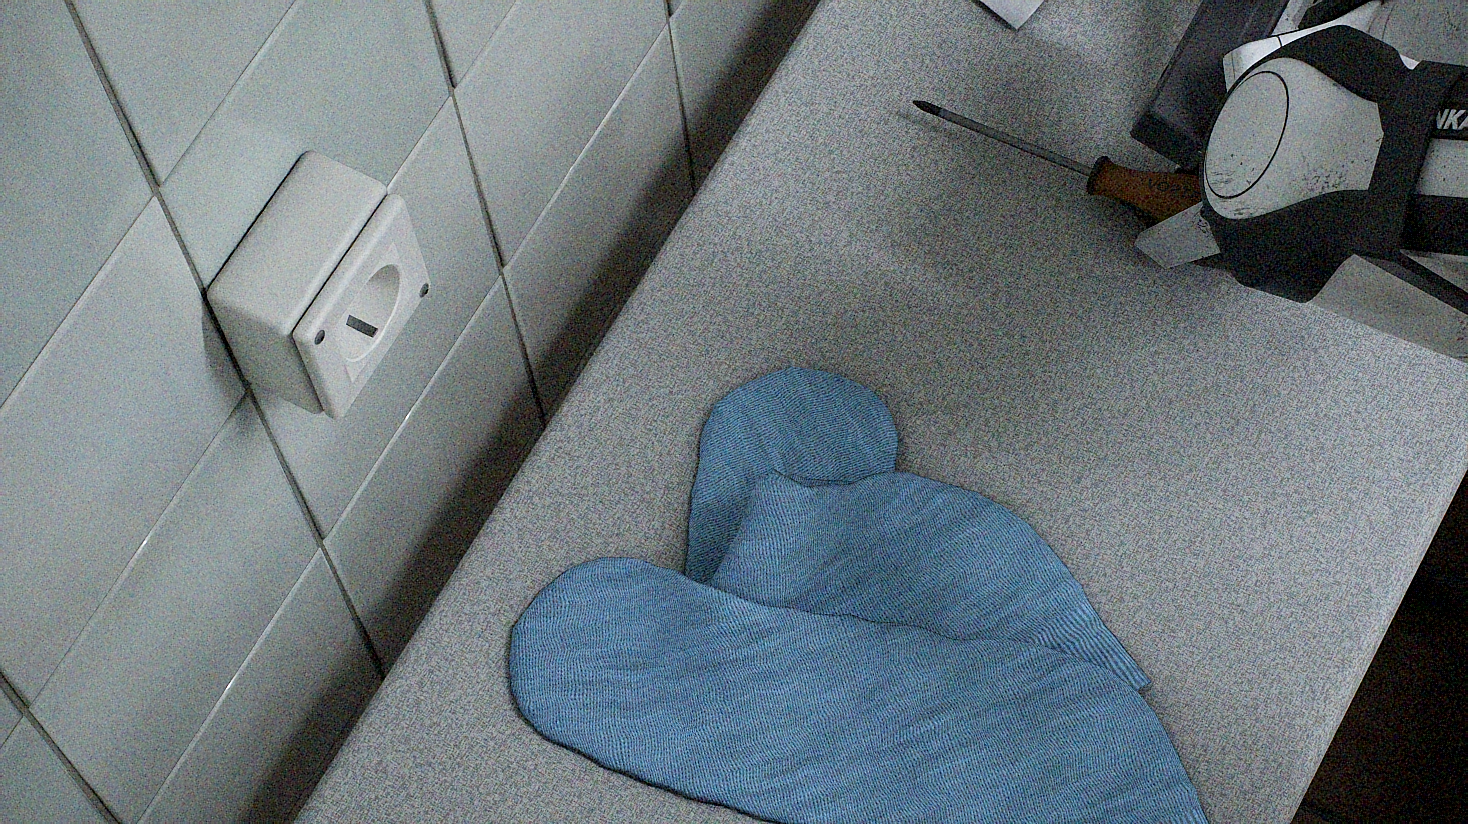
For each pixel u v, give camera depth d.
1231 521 1.325
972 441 1.351
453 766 1.299
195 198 1.059
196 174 1.052
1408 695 2.206
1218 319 1.370
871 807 1.270
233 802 1.342
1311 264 1.048
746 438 1.350
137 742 1.217
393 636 1.436
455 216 1.281
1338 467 1.333
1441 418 1.340
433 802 1.292
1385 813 2.167
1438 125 0.987
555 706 1.299
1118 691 1.277
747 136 1.430
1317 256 1.042
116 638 1.157
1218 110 1.096
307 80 1.098
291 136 1.106
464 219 1.291
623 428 1.365
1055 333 1.372
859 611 1.310
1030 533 1.320
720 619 1.285
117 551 1.124
